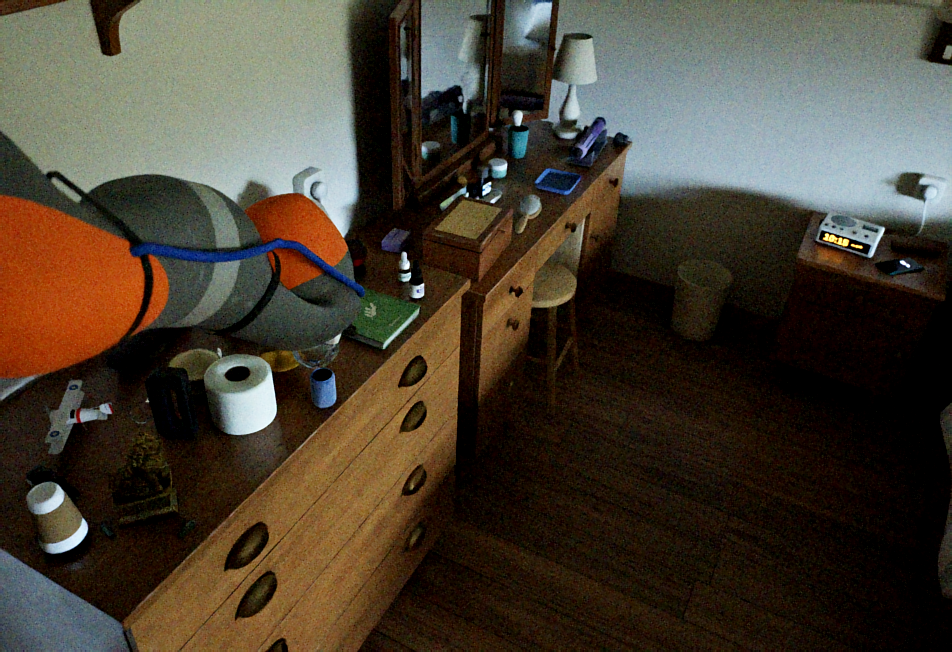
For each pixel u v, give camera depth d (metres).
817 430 2.786
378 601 1.917
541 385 2.920
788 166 2.899
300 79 1.881
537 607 2.150
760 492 2.533
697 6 2.773
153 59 1.483
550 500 2.465
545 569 2.253
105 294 0.520
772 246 3.080
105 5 1.319
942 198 2.708
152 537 1.174
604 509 2.445
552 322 2.616
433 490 2.033
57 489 1.103
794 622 2.148
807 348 2.790
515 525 2.378
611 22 2.942
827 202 2.897
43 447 1.313
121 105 1.449
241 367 1.365
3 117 1.256
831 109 2.734
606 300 3.406
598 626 2.111
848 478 2.601
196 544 1.167
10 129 1.272
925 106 2.595
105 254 0.527
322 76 1.953
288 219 0.825
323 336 0.853
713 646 2.078
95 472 1.273
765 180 2.964
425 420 1.844
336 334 0.880
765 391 2.950
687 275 3.220
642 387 2.937
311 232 0.834
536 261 2.357
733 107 2.887
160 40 1.484
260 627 1.431
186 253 0.606
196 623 1.242
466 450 2.390
